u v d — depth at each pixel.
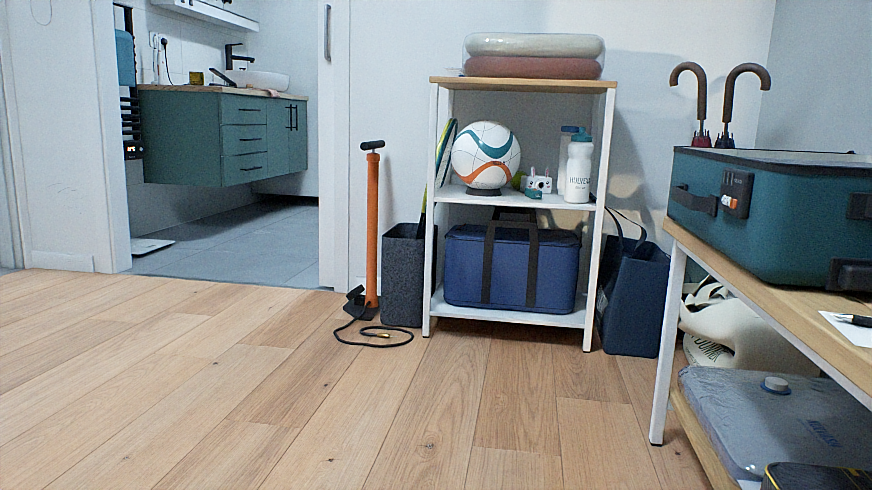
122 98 2.847
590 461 1.218
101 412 1.339
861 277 0.644
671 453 1.259
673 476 1.177
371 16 2.081
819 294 0.679
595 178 2.075
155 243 2.916
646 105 2.001
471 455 1.224
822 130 1.522
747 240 0.726
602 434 1.326
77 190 2.401
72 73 2.301
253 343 1.770
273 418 1.341
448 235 1.919
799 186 0.657
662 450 1.270
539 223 2.138
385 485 1.113
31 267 2.488
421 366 1.652
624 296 1.742
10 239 2.425
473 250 1.841
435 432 1.308
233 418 1.335
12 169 2.377
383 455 1.212
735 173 0.753
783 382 1.147
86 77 2.282
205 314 2.004
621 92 2.005
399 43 2.085
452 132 1.940
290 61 4.192
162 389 1.459
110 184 2.378
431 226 1.786
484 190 1.828
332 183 2.262
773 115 1.837
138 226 3.173
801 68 1.667
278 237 3.280
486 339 1.873
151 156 3.155
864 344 0.521
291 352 1.714
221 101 3.035
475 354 1.750
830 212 0.657
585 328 1.777
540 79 1.648
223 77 3.212
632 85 1.995
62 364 1.578
